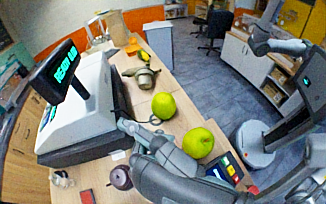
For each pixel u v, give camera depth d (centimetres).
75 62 19.1
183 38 307.9
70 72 16.4
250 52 135.2
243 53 149.3
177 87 50.3
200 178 8.5
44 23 108.8
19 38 89.4
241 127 97.2
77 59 20.2
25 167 50.6
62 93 12.9
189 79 186.4
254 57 131.8
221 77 183.1
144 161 10.5
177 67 211.4
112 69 47.6
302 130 37.8
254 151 79.1
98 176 28.6
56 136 20.4
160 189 8.4
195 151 24.7
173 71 196.7
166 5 437.1
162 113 34.7
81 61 38.0
